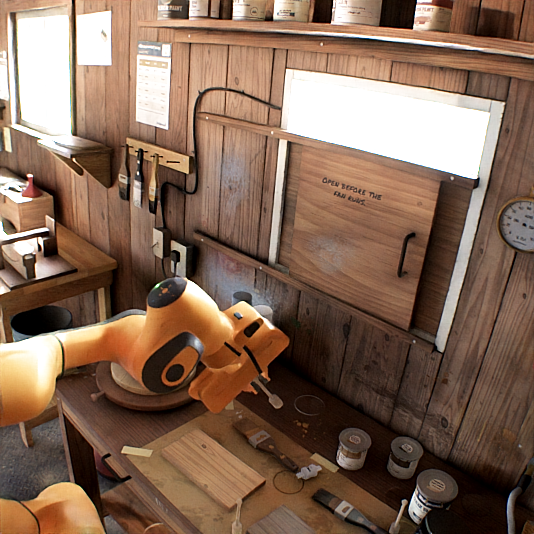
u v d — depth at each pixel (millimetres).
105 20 1838
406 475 1161
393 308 1228
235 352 836
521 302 1010
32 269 1930
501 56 896
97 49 1925
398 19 1045
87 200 2288
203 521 1014
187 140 1659
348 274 1302
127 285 2204
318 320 1440
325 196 1292
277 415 1355
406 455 1143
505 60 893
